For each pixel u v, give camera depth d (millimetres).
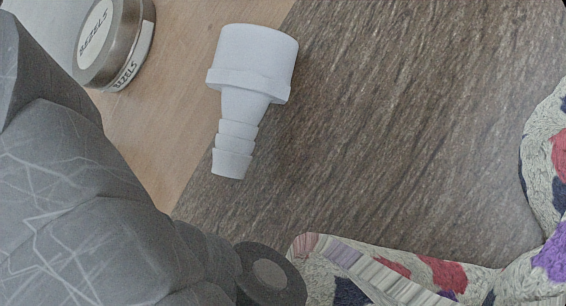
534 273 55
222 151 142
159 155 208
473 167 111
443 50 120
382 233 126
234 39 136
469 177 111
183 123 198
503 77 107
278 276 61
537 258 55
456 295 97
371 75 136
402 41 130
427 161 120
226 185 172
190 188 186
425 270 96
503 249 101
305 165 148
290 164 152
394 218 124
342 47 145
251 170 164
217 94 185
